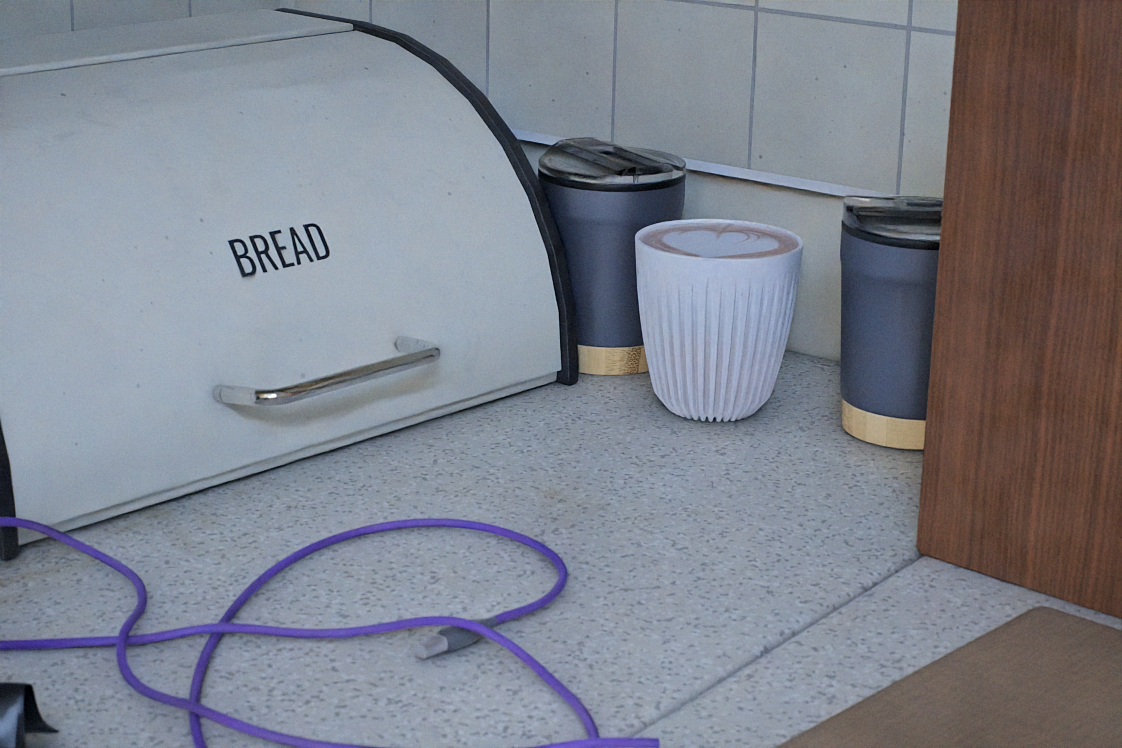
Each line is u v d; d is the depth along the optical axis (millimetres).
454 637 872
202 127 1097
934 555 982
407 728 813
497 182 1192
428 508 1031
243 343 1048
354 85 1183
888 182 1224
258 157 1100
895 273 1091
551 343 1203
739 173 1281
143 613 907
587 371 1237
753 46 1258
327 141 1135
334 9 1450
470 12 1380
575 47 1336
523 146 1390
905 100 1206
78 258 1000
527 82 1365
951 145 929
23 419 960
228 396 1026
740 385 1147
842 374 1142
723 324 1127
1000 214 920
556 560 961
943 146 1198
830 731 809
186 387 1023
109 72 1127
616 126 1331
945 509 973
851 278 1115
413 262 1133
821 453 1118
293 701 832
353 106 1167
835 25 1221
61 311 983
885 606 932
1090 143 883
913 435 1119
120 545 978
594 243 1209
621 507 1038
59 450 972
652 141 1317
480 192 1180
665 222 1185
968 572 970
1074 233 897
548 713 828
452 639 871
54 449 970
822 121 1241
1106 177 882
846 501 1052
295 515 1018
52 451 969
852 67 1221
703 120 1291
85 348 987
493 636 867
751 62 1261
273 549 978
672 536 1004
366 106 1172
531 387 1202
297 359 1071
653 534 1006
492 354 1169
